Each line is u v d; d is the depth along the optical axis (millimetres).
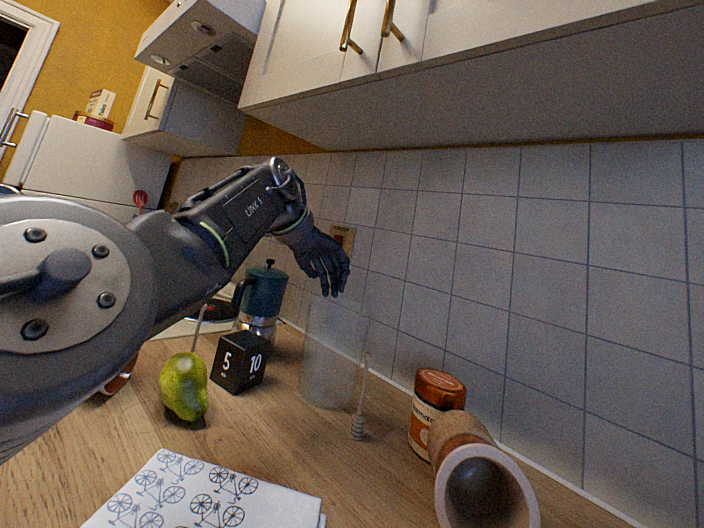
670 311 391
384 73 425
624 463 381
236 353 481
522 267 509
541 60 335
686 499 345
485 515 317
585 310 444
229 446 363
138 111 1430
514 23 314
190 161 1629
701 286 380
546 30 292
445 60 369
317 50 559
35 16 1890
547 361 456
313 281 809
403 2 432
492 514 314
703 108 364
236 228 263
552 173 519
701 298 377
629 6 252
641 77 331
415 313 606
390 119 584
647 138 458
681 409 364
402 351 602
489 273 539
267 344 518
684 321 381
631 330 408
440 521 288
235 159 1295
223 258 225
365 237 738
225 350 493
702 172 406
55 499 267
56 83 1976
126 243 154
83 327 116
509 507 303
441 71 393
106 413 378
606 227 454
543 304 477
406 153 727
